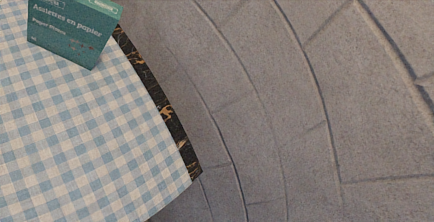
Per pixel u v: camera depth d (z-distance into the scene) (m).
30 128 0.527
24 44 0.652
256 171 0.331
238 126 0.411
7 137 0.513
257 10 0.277
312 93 0.135
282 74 0.239
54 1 0.464
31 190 0.454
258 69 0.319
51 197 0.447
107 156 0.498
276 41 0.243
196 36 0.504
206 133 0.547
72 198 0.447
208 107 0.523
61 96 0.573
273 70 0.269
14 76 0.596
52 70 0.611
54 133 0.523
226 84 0.438
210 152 0.536
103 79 0.605
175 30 0.578
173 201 0.771
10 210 0.428
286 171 0.204
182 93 0.626
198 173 0.468
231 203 0.424
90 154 0.500
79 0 0.433
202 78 0.525
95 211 0.431
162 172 0.474
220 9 0.392
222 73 0.445
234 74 0.403
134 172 0.477
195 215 0.619
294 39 0.181
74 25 0.496
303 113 0.167
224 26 0.397
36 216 0.424
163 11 0.599
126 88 0.594
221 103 0.468
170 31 0.600
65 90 0.582
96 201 0.443
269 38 0.263
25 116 0.542
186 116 0.630
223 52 0.425
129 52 0.661
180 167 0.479
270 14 0.240
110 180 0.468
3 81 0.587
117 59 0.643
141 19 0.715
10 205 0.434
